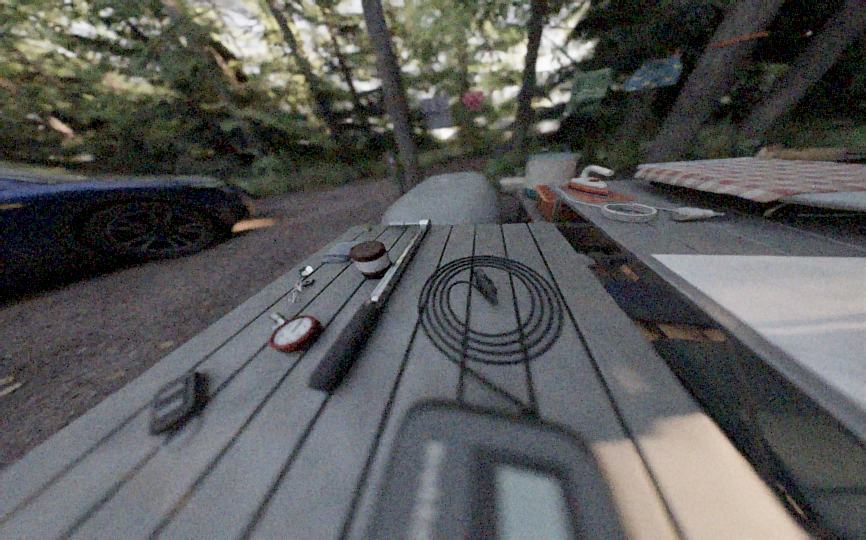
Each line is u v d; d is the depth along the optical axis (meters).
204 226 2.058
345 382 0.214
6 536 0.143
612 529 0.089
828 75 4.079
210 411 0.203
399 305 0.309
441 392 0.196
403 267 0.380
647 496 0.130
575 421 0.167
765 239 0.334
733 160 0.578
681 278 0.276
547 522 0.092
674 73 1.784
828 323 0.199
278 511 0.141
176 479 0.161
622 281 0.752
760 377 0.410
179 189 1.878
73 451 0.185
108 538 0.138
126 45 4.773
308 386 0.194
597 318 0.252
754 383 0.404
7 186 1.378
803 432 0.343
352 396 0.201
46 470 0.174
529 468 0.107
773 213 0.385
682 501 0.127
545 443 0.116
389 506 0.102
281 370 0.234
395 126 2.442
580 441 0.118
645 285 0.722
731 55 1.611
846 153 1.901
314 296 0.351
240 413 0.198
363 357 0.238
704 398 0.417
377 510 0.103
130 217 1.896
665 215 0.452
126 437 0.190
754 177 0.425
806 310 0.214
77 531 0.142
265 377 0.229
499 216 1.033
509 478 0.105
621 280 0.773
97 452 0.182
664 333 0.570
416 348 0.241
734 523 0.118
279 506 0.142
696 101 1.839
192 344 0.283
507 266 0.364
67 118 7.929
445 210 0.859
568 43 5.642
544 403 0.180
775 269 0.270
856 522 0.275
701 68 1.752
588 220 0.484
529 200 1.414
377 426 0.178
